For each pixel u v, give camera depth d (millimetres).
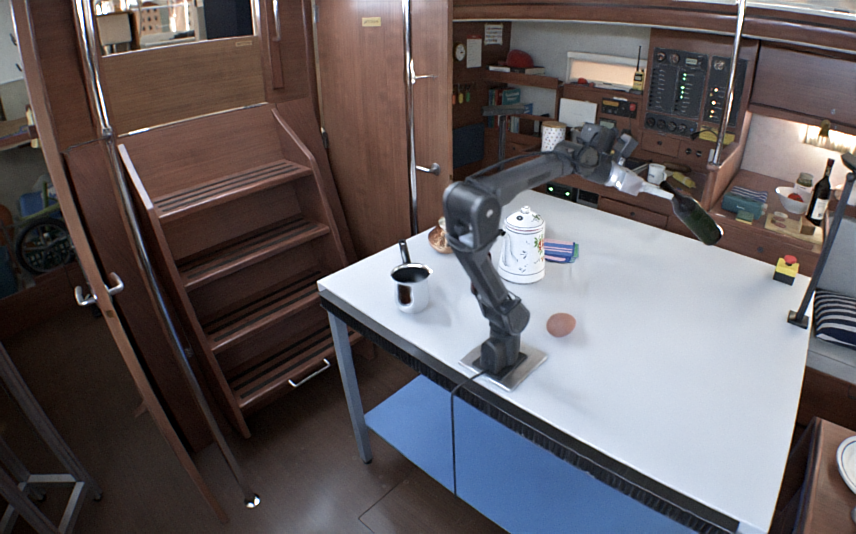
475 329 1094
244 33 1985
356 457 1672
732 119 2181
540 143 2698
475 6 2325
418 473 1624
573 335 1080
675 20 1736
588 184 2344
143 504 1345
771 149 2280
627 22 1881
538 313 1159
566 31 2818
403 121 1735
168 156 1534
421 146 1722
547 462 1434
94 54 731
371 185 2012
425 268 1147
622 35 2609
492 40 2931
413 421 1580
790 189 1917
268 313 1698
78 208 1338
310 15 1861
